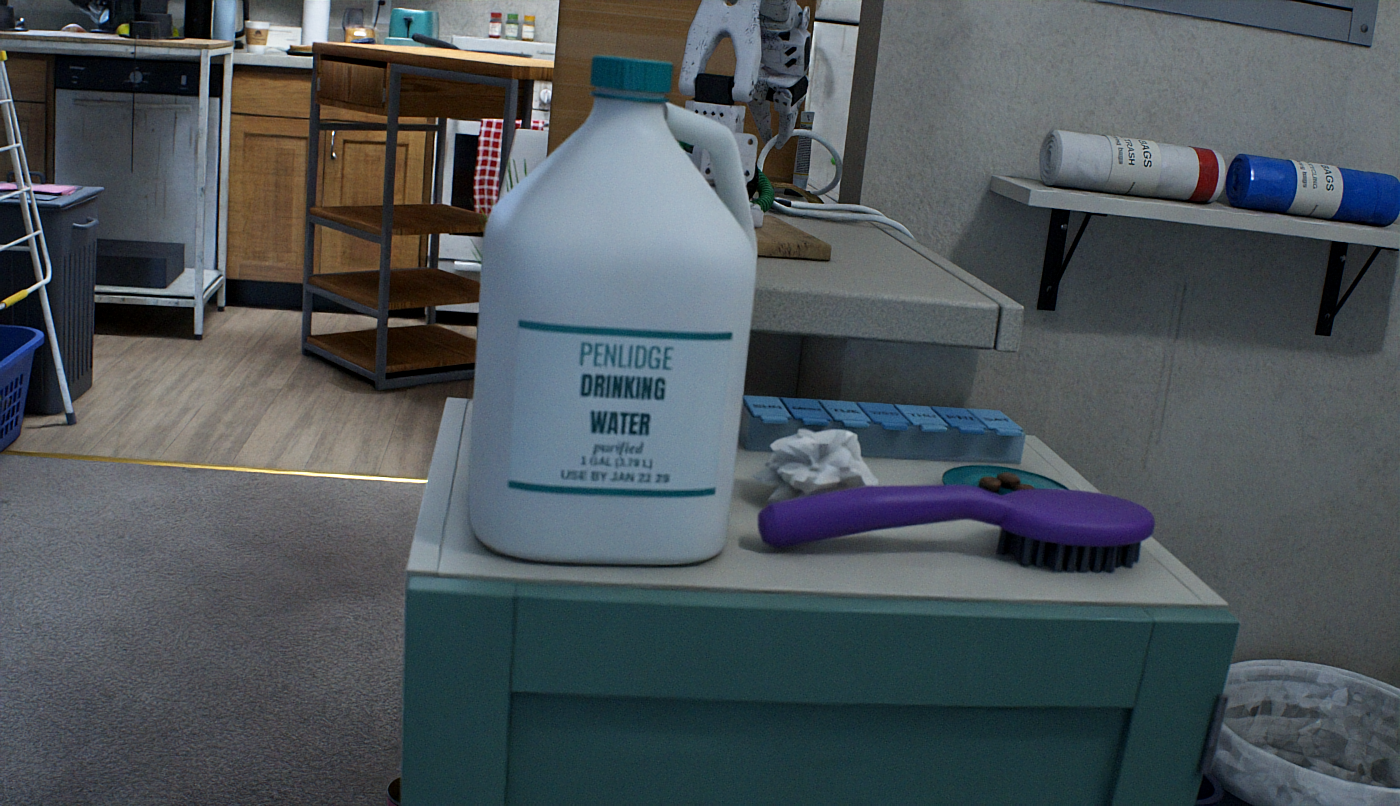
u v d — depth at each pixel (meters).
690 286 0.685
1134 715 0.743
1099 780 0.760
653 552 0.720
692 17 1.602
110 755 1.923
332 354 4.145
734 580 0.721
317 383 3.977
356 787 1.935
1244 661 1.690
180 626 2.360
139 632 2.316
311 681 2.229
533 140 2.036
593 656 0.691
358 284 4.161
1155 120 1.539
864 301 1.035
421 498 3.137
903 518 0.770
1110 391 1.623
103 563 2.575
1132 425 1.639
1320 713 1.698
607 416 0.694
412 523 2.979
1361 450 1.691
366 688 2.230
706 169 1.178
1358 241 1.472
